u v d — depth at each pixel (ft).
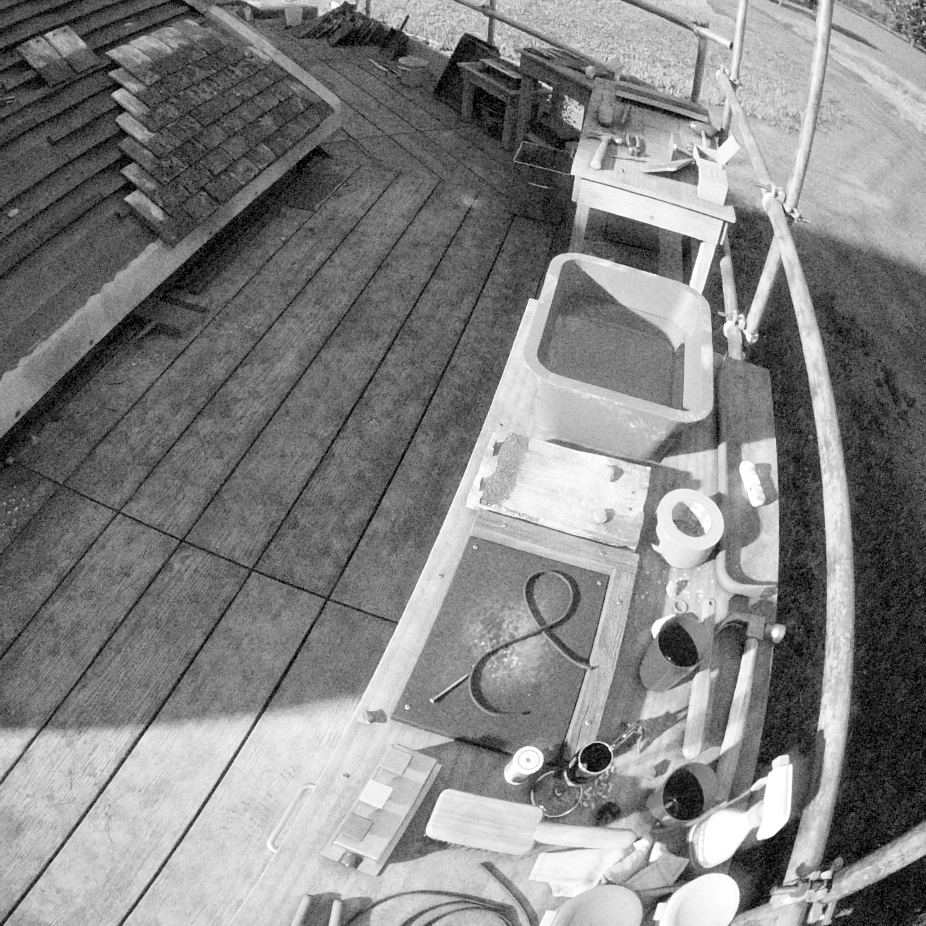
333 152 13.794
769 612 2.818
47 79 8.658
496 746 2.489
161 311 9.742
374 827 2.148
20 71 8.672
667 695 2.585
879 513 14.948
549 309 4.062
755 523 3.291
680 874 1.823
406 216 11.733
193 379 8.674
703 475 3.617
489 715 2.612
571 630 2.904
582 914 1.594
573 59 12.041
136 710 5.356
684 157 7.693
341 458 7.647
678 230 7.004
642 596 3.041
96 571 6.501
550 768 2.405
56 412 8.251
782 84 53.462
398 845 2.201
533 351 3.761
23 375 7.109
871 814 7.745
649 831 2.030
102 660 5.733
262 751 5.081
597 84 9.786
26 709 5.269
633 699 2.606
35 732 5.098
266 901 2.014
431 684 2.758
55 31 9.087
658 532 3.203
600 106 8.566
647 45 57.107
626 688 2.658
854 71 76.494
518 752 2.348
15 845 4.188
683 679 2.634
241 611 6.184
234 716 5.343
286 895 2.037
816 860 1.210
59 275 7.816
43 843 4.248
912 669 10.413
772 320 23.027
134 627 6.024
